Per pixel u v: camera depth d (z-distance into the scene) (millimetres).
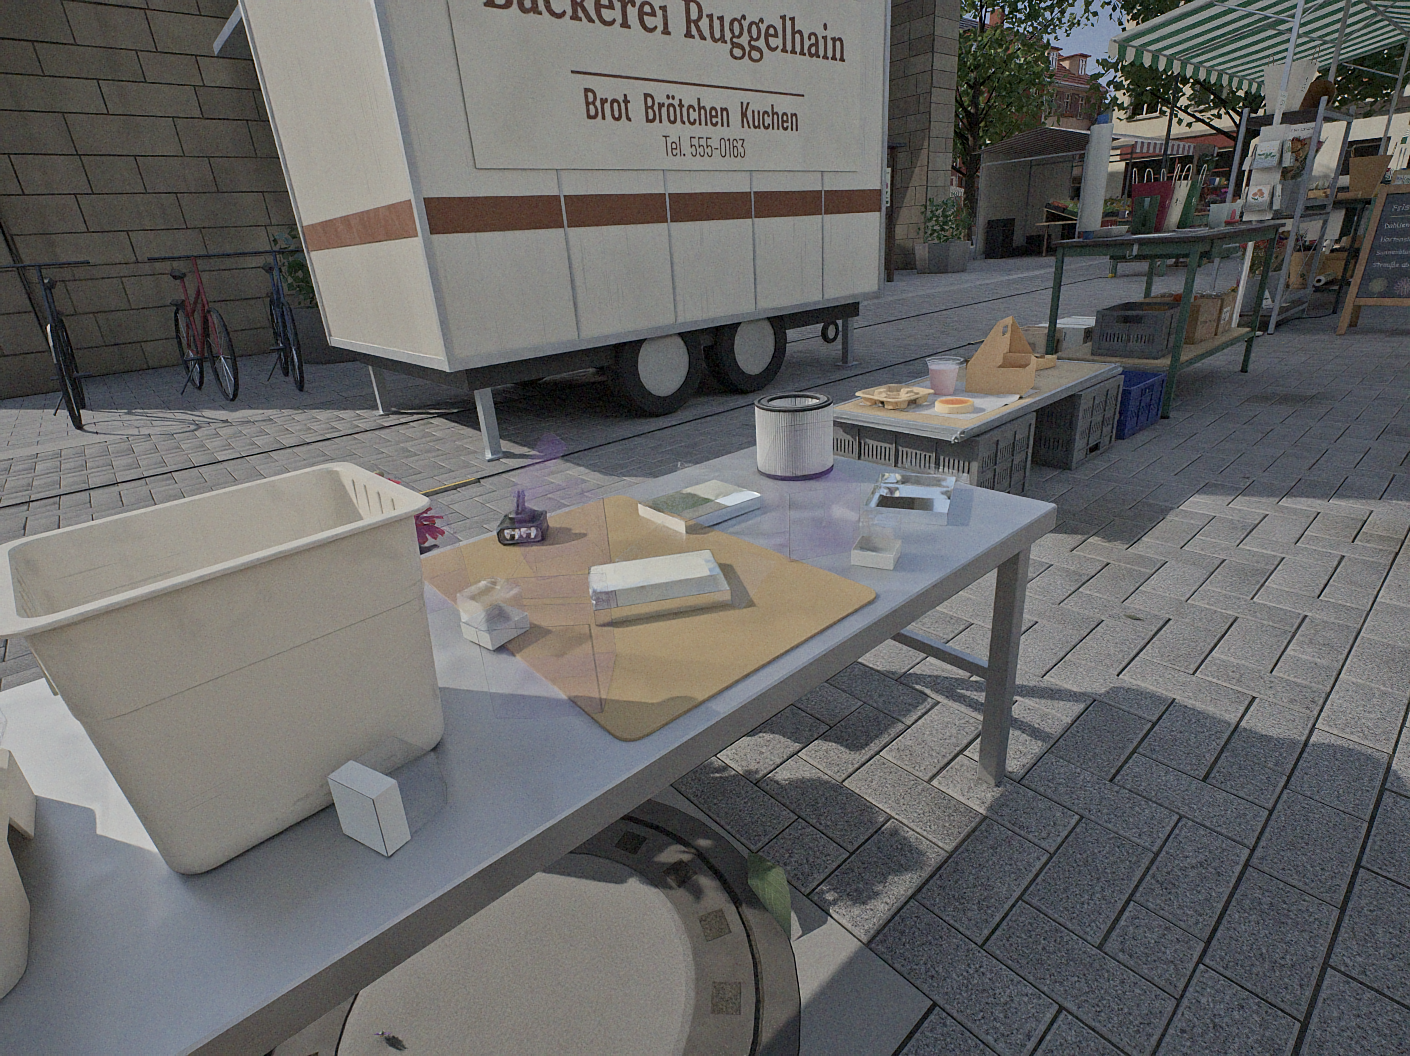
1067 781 1221
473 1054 870
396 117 2694
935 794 1215
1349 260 5627
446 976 967
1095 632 1649
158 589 425
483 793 564
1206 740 1292
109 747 444
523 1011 916
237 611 469
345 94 3059
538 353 3313
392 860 507
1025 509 1034
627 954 980
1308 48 6534
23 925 465
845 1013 886
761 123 3865
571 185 3234
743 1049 854
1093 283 9653
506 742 620
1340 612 1660
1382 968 895
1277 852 1060
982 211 17186
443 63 2762
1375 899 983
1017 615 1101
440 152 2832
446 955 997
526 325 3252
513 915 1049
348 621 525
